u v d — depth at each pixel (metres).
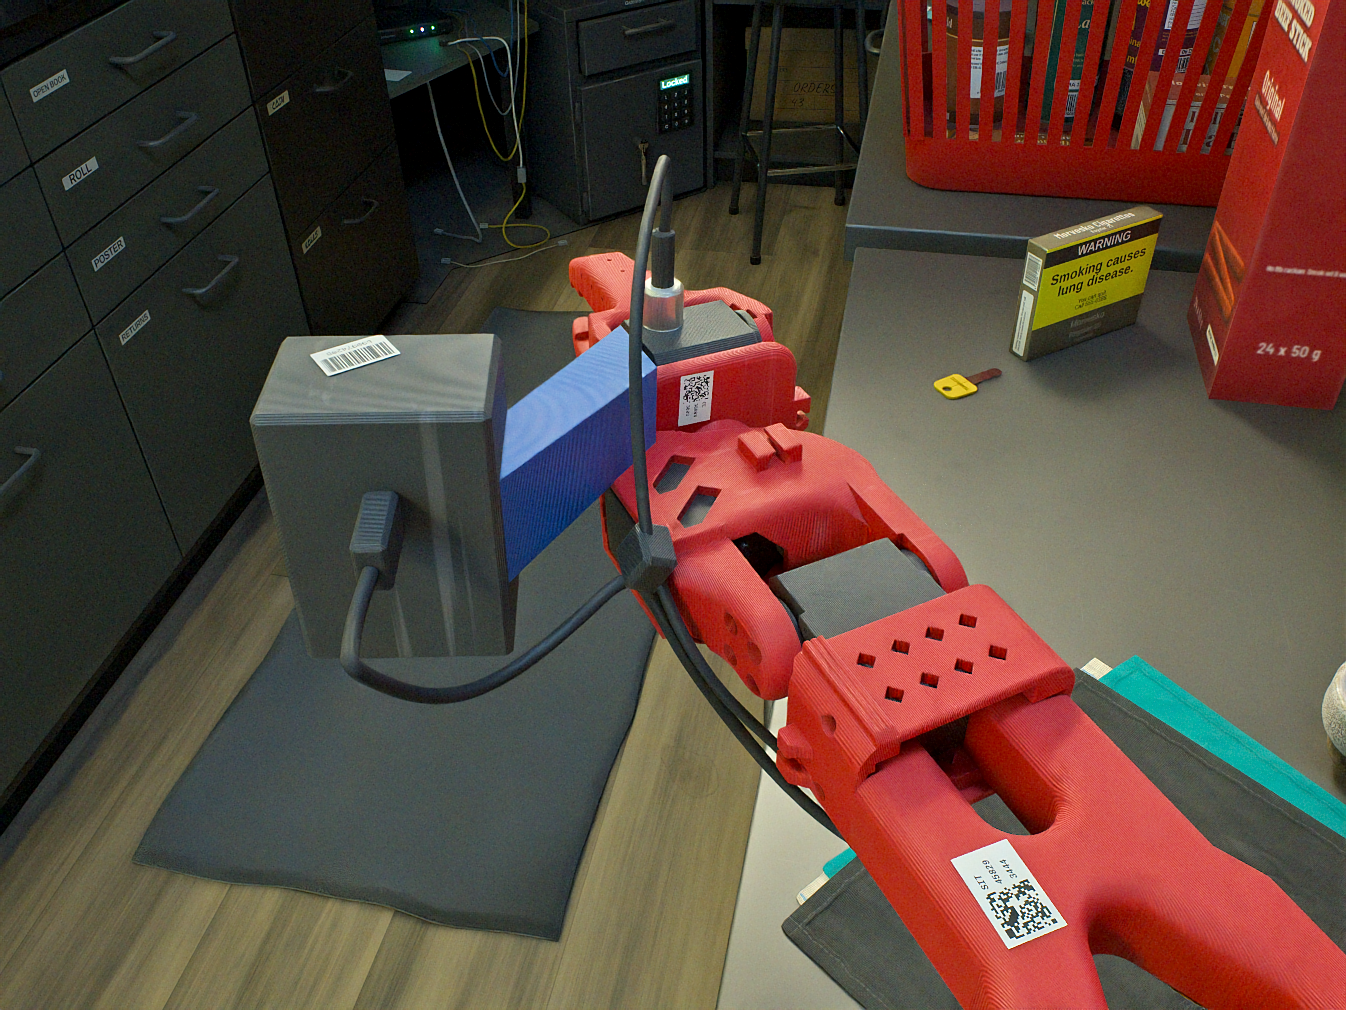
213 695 1.779
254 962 1.433
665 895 1.493
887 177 1.032
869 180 1.028
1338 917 0.463
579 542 2.024
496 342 0.242
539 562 1.987
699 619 0.263
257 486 2.164
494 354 0.238
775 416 0.309
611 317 0.310
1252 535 0.649
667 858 1.536
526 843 1.544
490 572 0.244
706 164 3.265
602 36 2.697
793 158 3.061
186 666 1.828
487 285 2.761
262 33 1.896
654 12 2.738
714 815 1.587
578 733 1.691
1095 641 0.590
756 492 0.272
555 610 1.896
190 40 1.713
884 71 1.244
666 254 0.289
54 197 1.475
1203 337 0.782
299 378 0.228
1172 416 0.740
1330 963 0.187
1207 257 0.793
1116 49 0.888
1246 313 0.712
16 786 1.547
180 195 1.737
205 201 1.736
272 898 1.503
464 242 2.932
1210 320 0.769
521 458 0.242
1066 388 0.767
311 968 1.425
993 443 0.722
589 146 2.835
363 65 2.256
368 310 2.405
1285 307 0.704
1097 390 0.765
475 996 1.393
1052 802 0.220
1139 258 0.789
